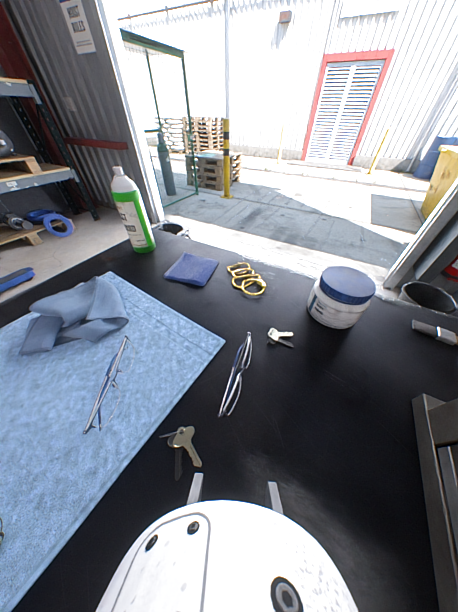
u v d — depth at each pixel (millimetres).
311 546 57
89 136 2514
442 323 397
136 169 2492
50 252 2224
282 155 6924
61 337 351
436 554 182
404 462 236
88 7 1647
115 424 256
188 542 52
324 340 362
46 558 178
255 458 237
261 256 2239
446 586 165
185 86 2783
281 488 218
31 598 165
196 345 345
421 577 177
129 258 551
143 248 562
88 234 2560
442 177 2815
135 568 50
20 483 214
